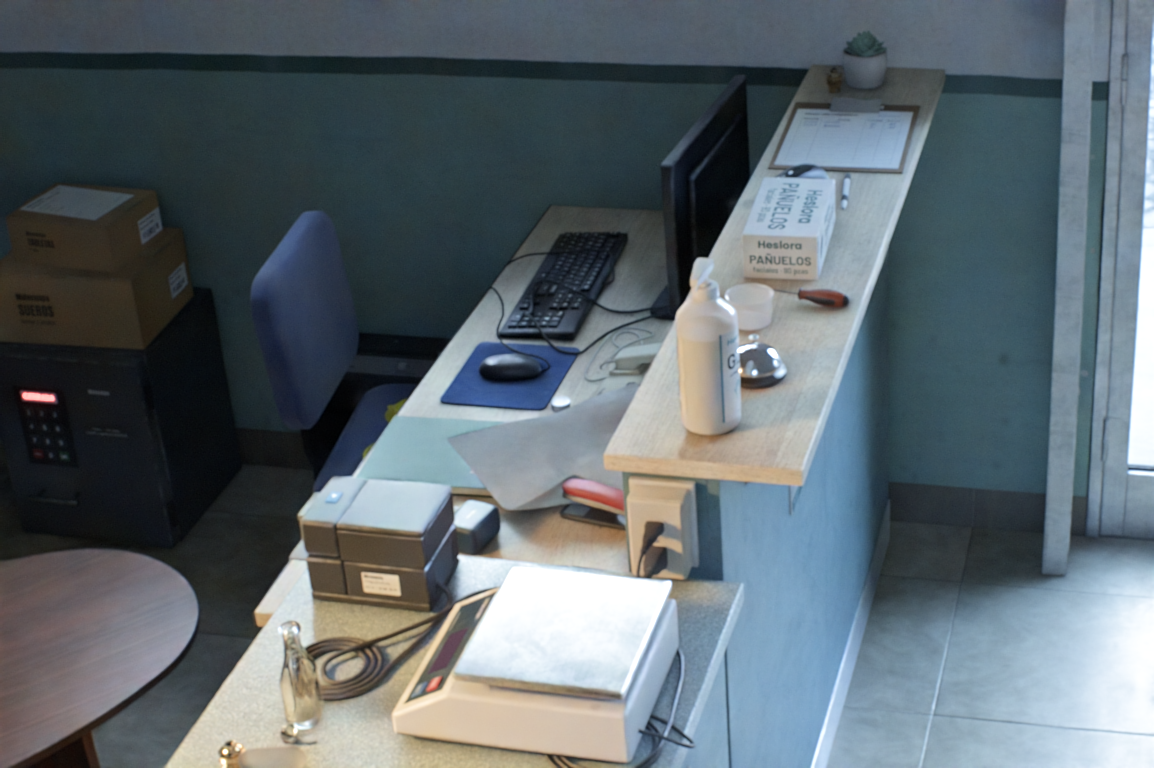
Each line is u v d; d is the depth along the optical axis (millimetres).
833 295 2895
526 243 3981
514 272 3862
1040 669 3860
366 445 3847
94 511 4450
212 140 4374
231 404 4703
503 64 4104
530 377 3451
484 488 3114
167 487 4395
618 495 3005
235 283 4537
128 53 4325
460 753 2322
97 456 4370
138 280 4233
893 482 4331
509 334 3607
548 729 2275
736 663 2756
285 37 4207
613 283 3791
